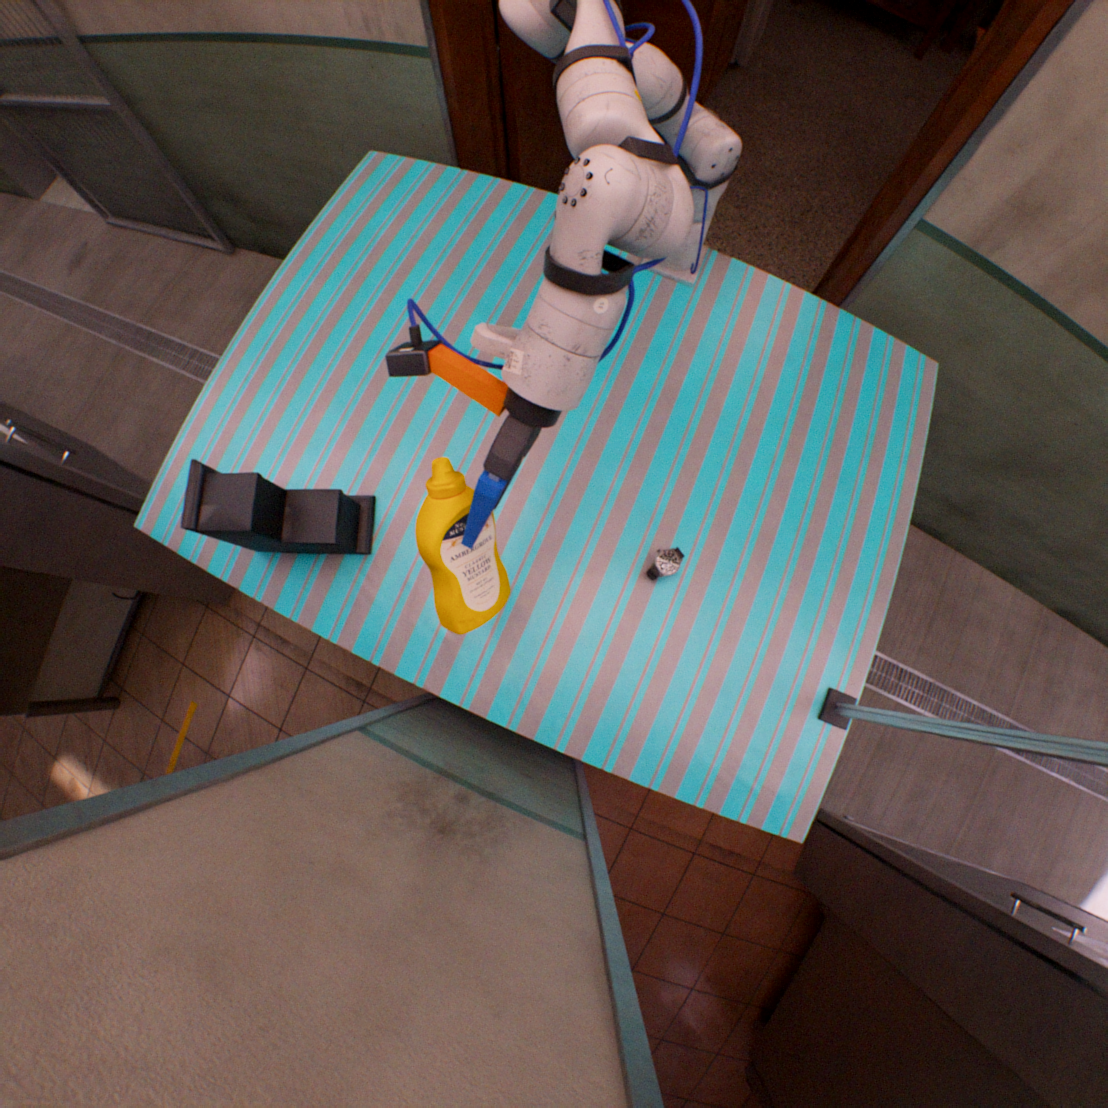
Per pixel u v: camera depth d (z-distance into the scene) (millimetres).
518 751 957
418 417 945
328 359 966
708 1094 1495
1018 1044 592
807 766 849
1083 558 1385
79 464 1131
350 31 838
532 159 1406
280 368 964
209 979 169
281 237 1853
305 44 893
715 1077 1510
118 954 151
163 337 1988
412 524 913
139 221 2012
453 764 691
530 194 1036
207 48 941
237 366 965
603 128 334
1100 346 757
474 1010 235
